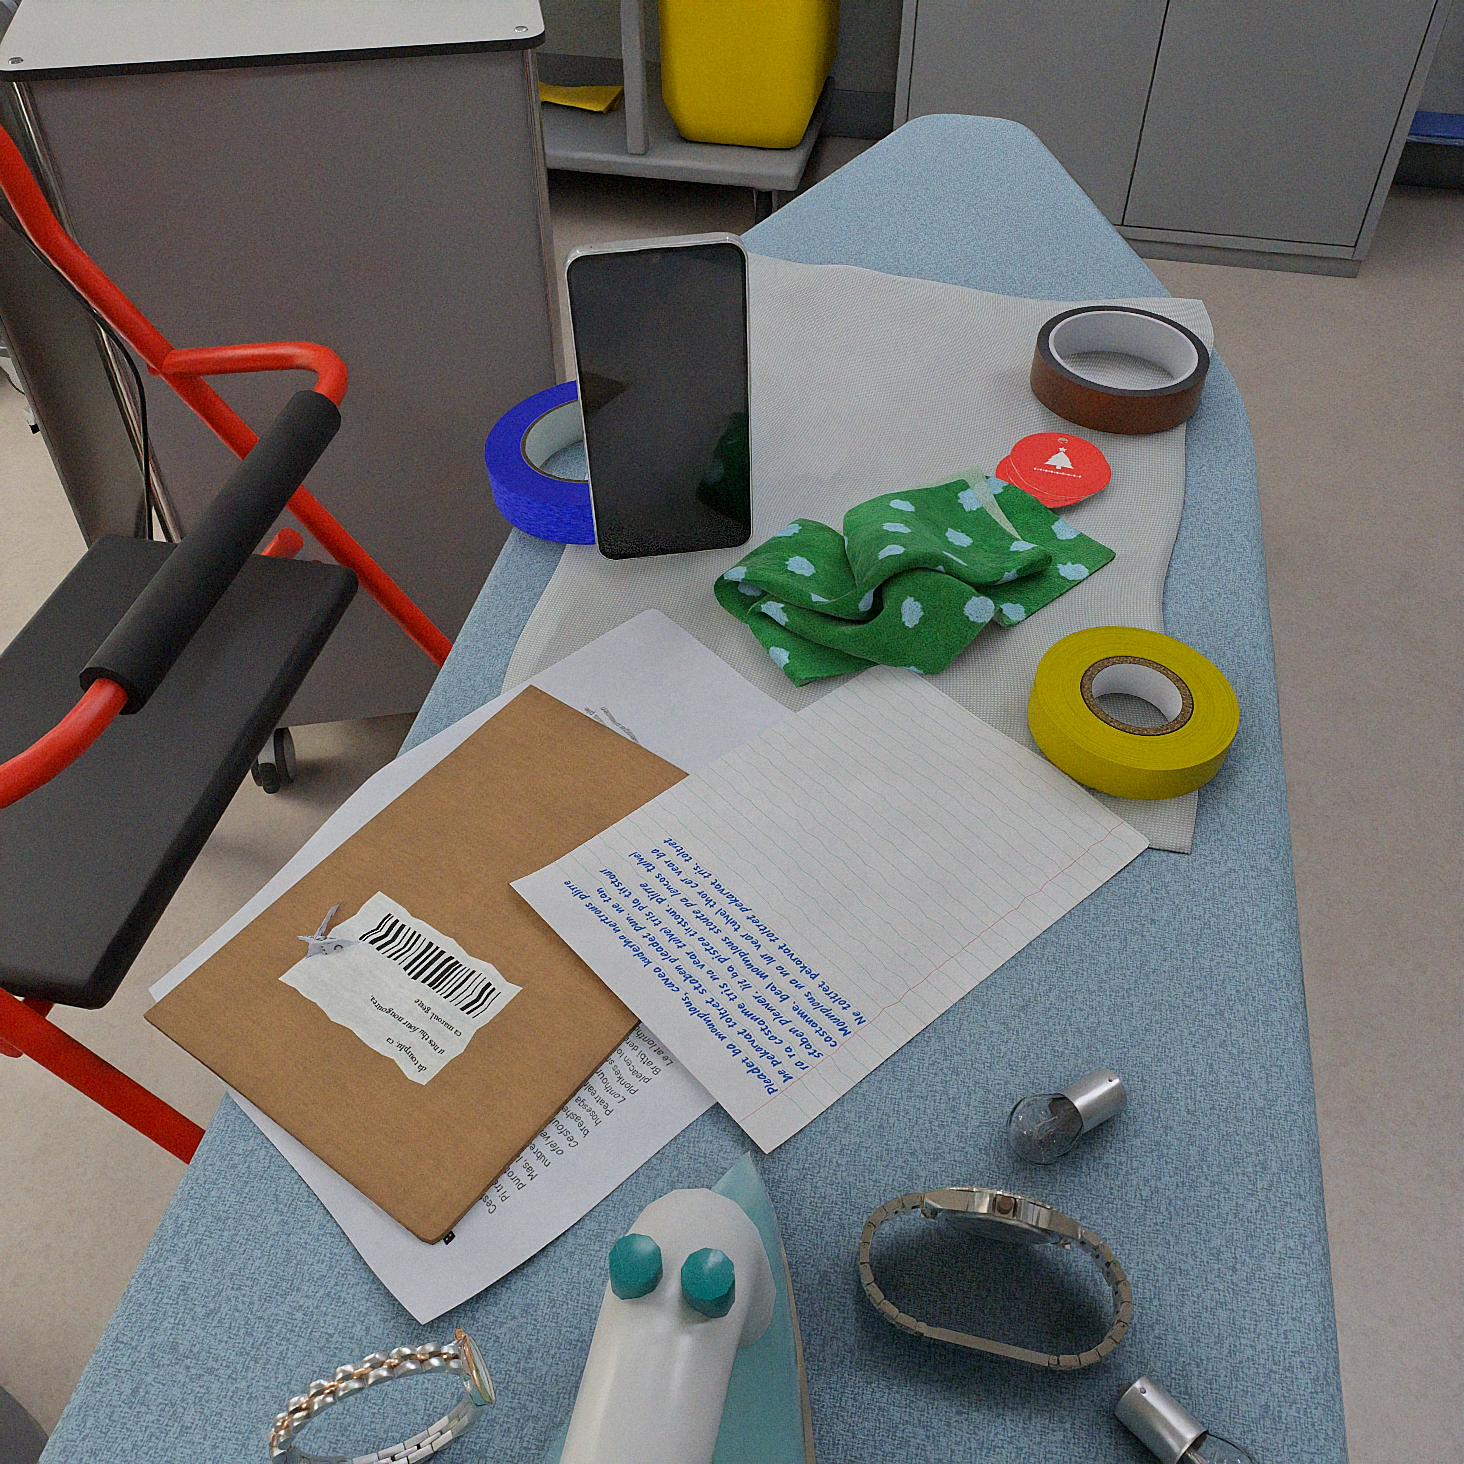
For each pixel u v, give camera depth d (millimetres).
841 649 639
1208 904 554
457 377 1433
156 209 1265
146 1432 418
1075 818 582
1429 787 1780
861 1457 413
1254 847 574
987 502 726
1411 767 1804
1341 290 2660
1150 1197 469
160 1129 974
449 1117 485
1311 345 2522
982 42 2523
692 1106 492
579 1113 490
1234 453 768
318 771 1798
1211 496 741
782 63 2568
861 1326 440
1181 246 2715
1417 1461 1229
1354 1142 1440
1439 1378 1278
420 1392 426
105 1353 435
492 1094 492
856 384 814
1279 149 2548
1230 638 663
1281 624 1997
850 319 865
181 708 1126
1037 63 2529
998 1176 475
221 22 1224
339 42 1192
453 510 1545
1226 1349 435
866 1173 475
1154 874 565
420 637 1333
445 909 548
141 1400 424
